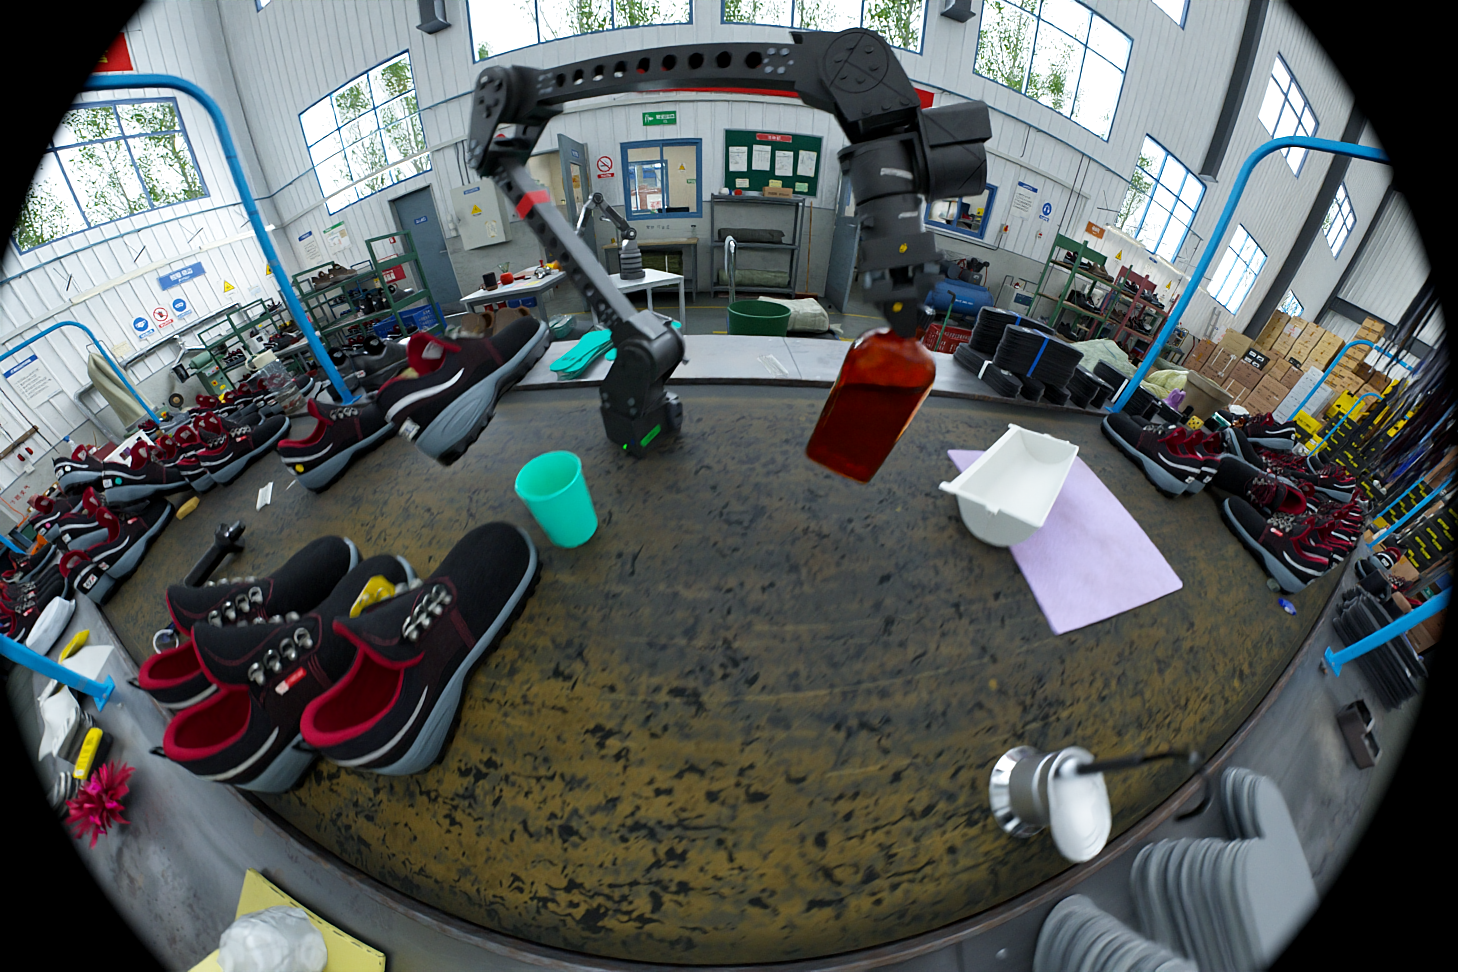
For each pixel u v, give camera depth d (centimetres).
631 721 24.7
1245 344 152.0
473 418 31.5
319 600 24.6
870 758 21.9
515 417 59.4
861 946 10.7
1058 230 295.8
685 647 30.1
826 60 14.0
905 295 22.0
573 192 273.9
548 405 62.2
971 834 15.6
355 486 44.7
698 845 17.4
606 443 53.0
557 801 19.0
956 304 360.3
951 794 18.4
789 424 57.3
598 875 15.1
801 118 262.1
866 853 16.2
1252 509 29.4
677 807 19.6
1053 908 8.6
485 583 27.5
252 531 34.4
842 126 20.6
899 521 41.4
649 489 45.6
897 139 17.1
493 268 374.7
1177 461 39.7
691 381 68.0
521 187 30.0
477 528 31.9
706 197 333.6
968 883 12.7
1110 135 182.1
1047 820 12.5
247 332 237.3
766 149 289.0
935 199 19.7
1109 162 206.9
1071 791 12.5
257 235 32.0
